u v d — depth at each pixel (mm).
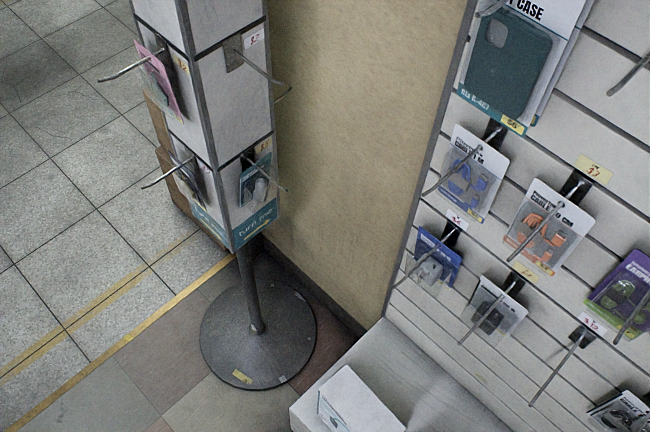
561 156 668
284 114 1159
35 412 1498
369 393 1075
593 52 558
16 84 2172
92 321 1648
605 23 531
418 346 1327
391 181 1015
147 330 1638
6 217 1836
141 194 1902
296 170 1278
